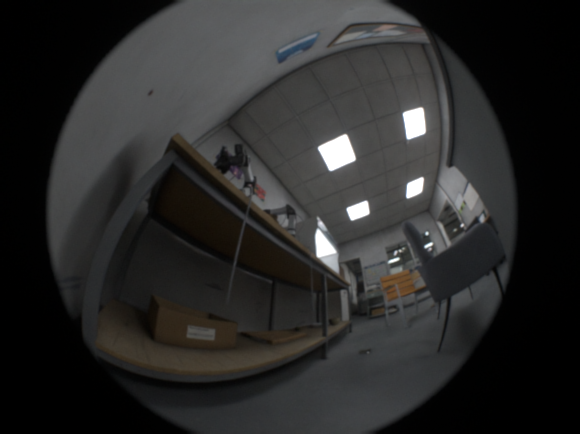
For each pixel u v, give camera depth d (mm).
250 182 944
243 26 100
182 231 784
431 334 278
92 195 107
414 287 1273
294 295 1786
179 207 591
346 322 1430
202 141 1274
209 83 340
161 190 497
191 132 771
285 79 1277
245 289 1172
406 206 2939
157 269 603
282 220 2257
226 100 768
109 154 125
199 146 1232
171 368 97
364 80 1087
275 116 1746
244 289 1162
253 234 733
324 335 781
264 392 232
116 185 236
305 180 2672
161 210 623
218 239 819
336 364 500
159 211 633
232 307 969
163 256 676
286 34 218
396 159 1991
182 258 798
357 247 4094
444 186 1710
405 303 2133
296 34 235
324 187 2770
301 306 1821
